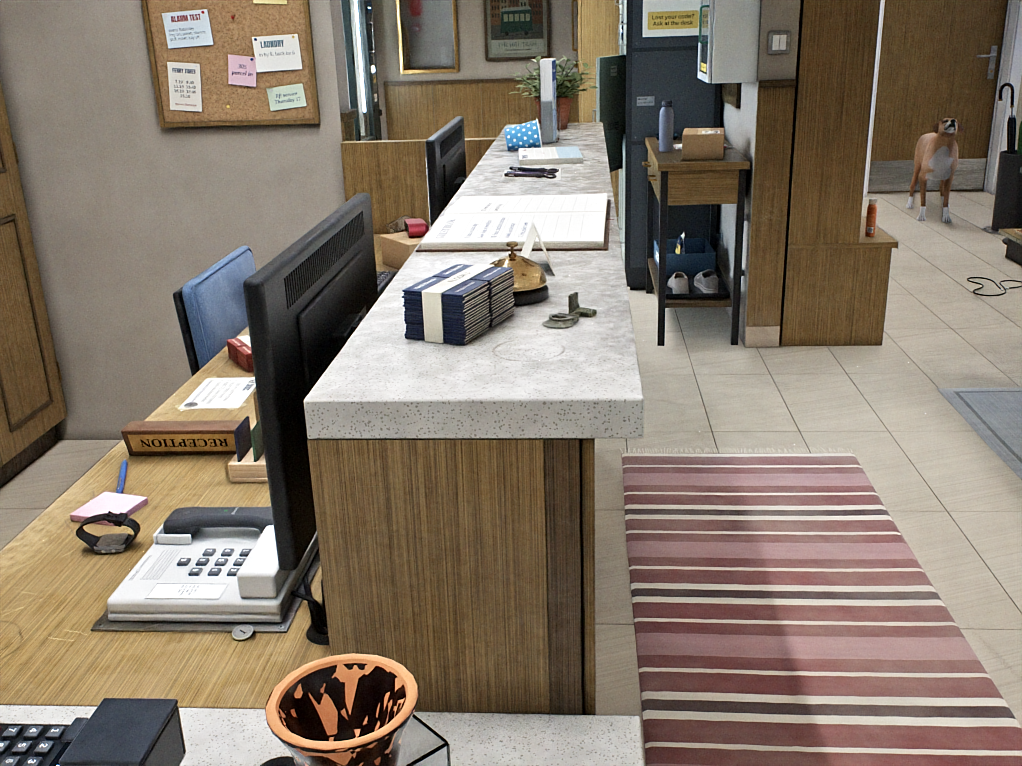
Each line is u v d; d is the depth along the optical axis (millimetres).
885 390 3983
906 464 3336
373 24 7815
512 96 7917
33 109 3354
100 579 1303
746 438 3580
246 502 1500
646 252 5426
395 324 1145
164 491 1545
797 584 2653
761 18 4074
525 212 1684
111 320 3593
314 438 937
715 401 3929
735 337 4568
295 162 3353
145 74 3289
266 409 1050
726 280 5129
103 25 3245
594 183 2061
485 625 993
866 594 2599
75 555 1365
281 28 3196
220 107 3294
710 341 4646
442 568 975
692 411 3839
